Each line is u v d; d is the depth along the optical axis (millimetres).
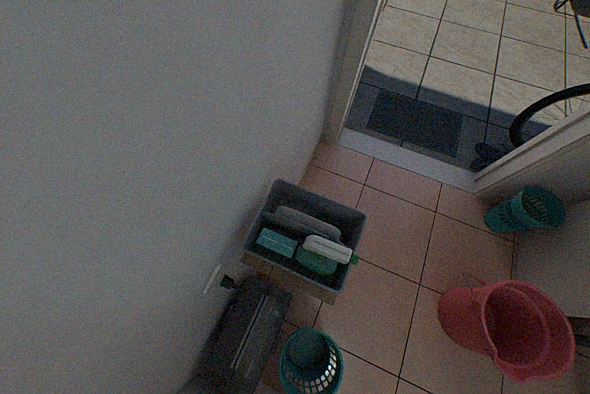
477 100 1589
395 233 1234
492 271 1164
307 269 552
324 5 562
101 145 190
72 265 208
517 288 906
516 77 1676
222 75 301
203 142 319
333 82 1060
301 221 477
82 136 174
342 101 1118
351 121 1512
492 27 1883
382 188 1332
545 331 864
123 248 257
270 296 777
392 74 1675
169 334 462
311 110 883
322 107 1078
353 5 768
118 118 195
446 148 1434
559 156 913
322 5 549
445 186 1341
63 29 141
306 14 481
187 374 696
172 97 239
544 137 975
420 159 1403
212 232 465
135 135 216
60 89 151
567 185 1025
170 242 339
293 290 1123
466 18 1924
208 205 404
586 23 1912
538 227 1049
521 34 1855
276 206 694
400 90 1618
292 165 950
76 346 249
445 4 1997
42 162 157
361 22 791
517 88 1635
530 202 1137
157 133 239
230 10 269
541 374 762
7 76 128
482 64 1722
